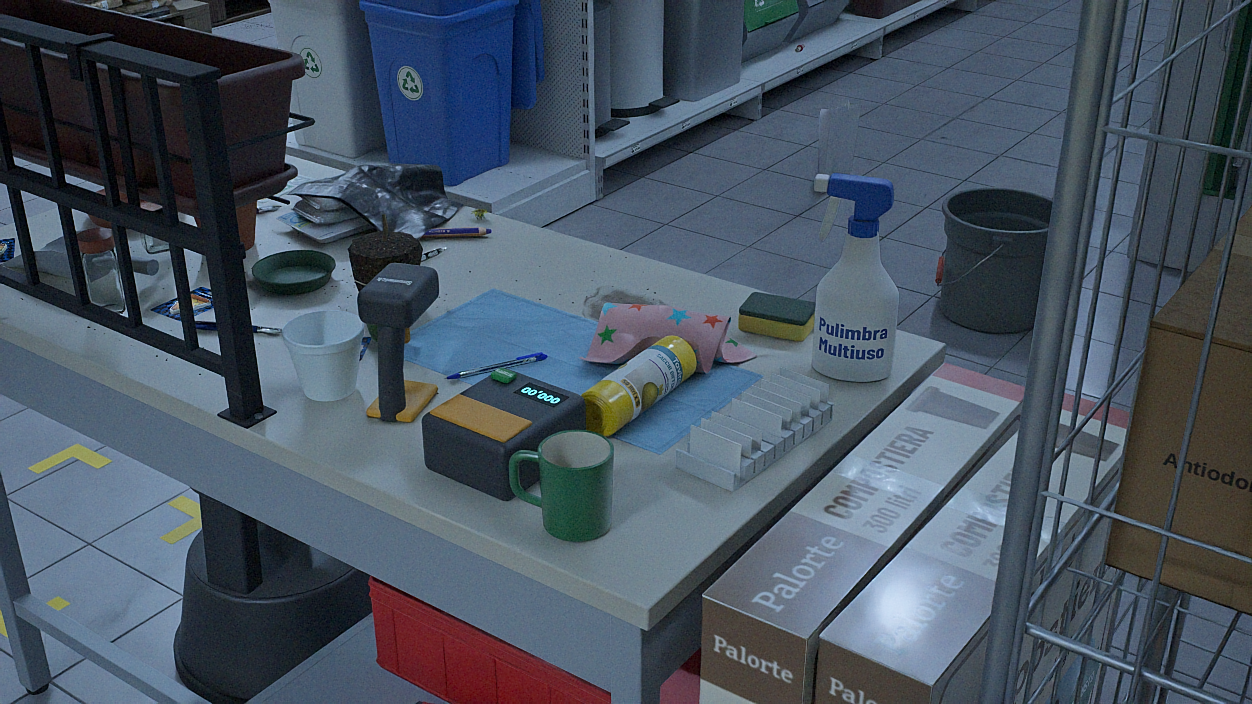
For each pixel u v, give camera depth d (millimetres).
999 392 1770
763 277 4042
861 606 1387
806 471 1614
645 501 1552
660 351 1734
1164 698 1878
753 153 4969
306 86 4461
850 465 1616
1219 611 2687
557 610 1526
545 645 1562
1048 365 1039
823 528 1505
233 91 1657
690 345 1767
